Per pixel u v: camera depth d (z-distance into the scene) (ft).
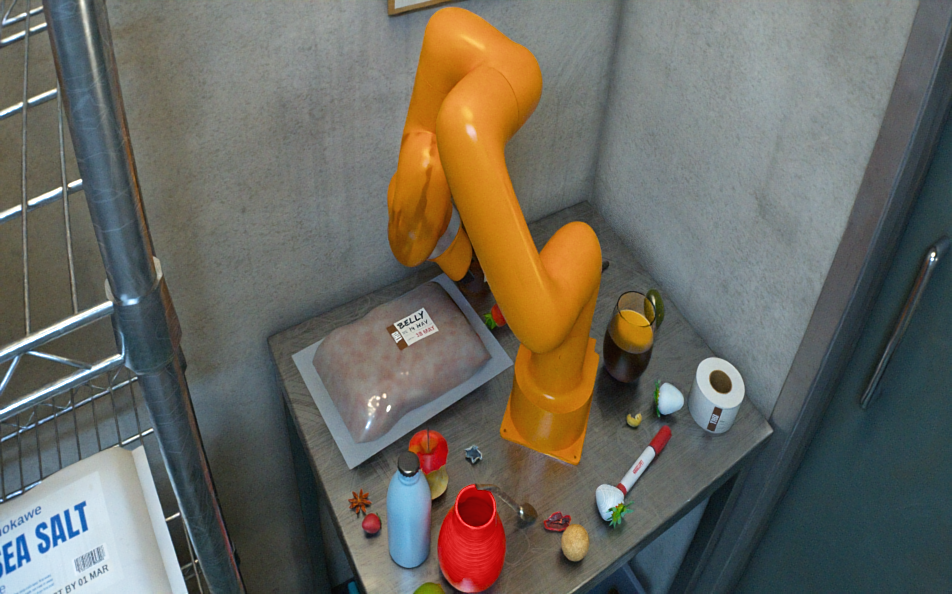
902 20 2.389
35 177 2.498
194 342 3.410
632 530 3.132
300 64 2.991
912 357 2.977
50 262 2.717
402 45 3.245
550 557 3.020
